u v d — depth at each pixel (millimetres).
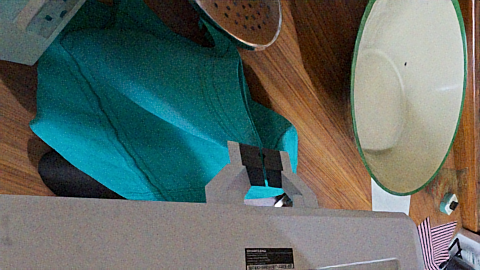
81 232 60
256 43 152
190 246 73
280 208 95
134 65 124
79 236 60
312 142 303
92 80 154
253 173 106
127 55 125
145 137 182
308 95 269
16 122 152
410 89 351
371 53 290
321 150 319
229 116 115
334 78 279
